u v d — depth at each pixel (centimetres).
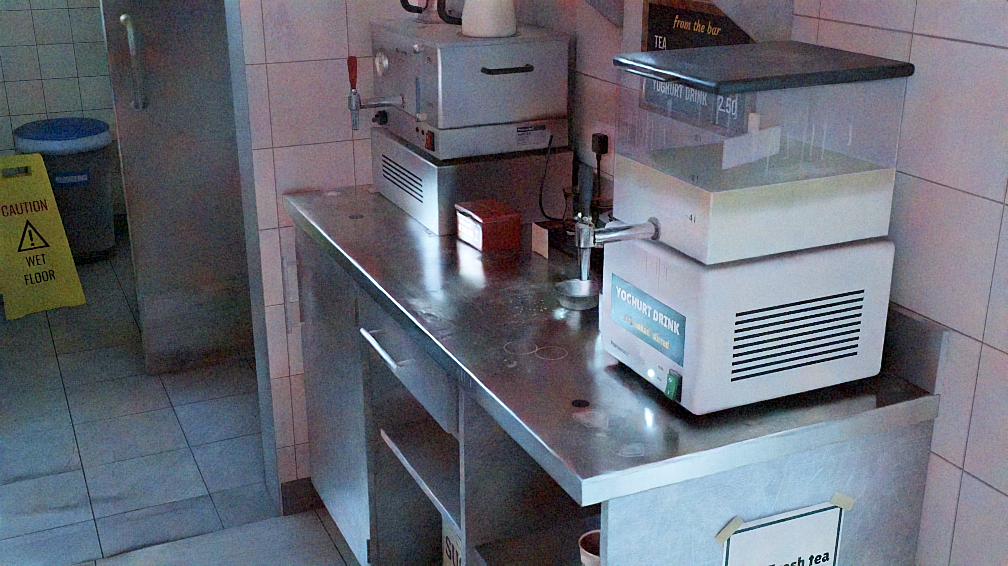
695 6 204.6
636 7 225.9
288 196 266.8
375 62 258.0
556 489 203.4
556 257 224.2
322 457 280.2
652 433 153.6
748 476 154.5
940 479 168.8
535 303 200.2
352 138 278.1
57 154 474.0
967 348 160.2
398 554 254.1
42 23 496.5
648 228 156.6
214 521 300.1
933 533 171.9
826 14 176.4
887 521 169.7
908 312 168.6
